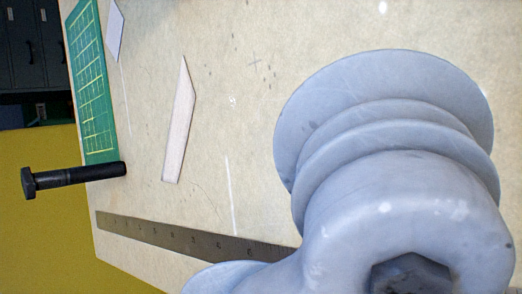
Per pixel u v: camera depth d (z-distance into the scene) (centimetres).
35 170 154.1
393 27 22.3
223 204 38.4
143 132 51.6
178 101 42.7
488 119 6.3
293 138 6.6
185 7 39.7
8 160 151.2
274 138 6.9
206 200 40.9
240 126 34.7
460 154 5.1
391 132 5.1
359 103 6.0
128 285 154.4
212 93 37.6
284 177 7.2
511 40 17.8
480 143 6.4
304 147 6.1
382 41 22.9
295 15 28.0
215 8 35.6
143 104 50.6
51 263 145.5
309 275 5.0
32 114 391.9
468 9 19.1
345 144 5.2
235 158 35.9
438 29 20.3
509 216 18.7
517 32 17.6
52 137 161.2
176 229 47.0
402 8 21.7
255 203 34.3
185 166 43.6
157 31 45.1
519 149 18.1
